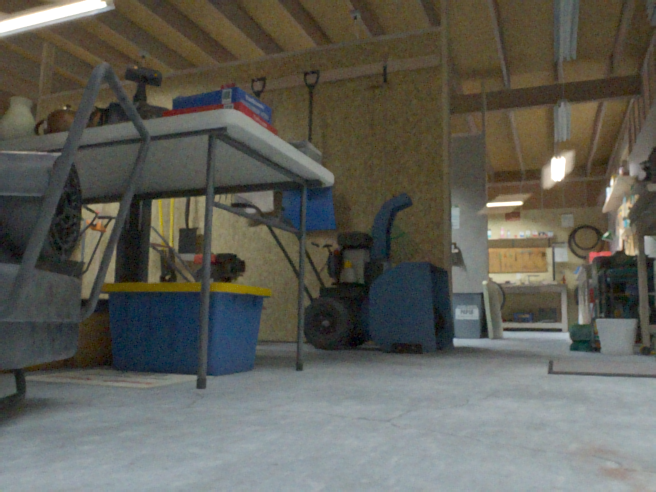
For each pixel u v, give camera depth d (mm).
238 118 1514
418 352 3220
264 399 1325
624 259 5778
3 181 964
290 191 4539
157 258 5029
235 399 1316
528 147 10095
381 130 4412
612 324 3366
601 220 10900
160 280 4832
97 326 2075
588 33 6052
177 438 878
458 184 6771
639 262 3609
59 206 1161
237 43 6431
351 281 3582
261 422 1030
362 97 4505
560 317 10952
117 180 2236
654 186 2910
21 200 962
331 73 4609
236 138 1694
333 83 4614
